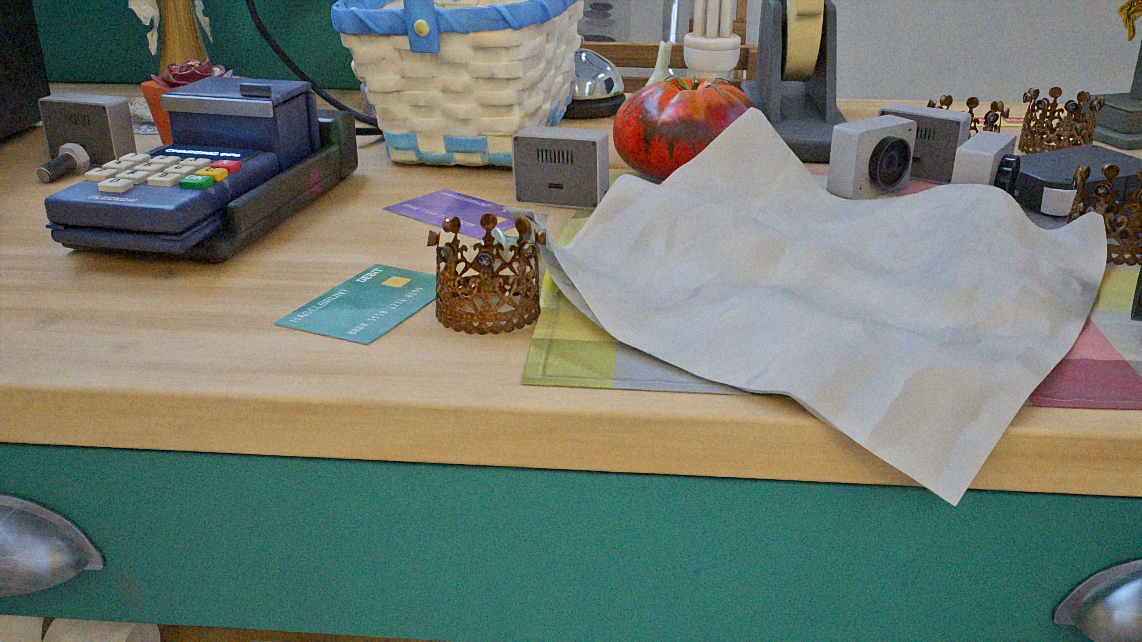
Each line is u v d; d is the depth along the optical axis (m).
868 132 0.656
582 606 0.471
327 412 0.433
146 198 0.541
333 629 0.488
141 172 0.569
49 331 0.487
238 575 0.479
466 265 0.521
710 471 0.431
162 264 0.565
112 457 0.457
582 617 0.474
